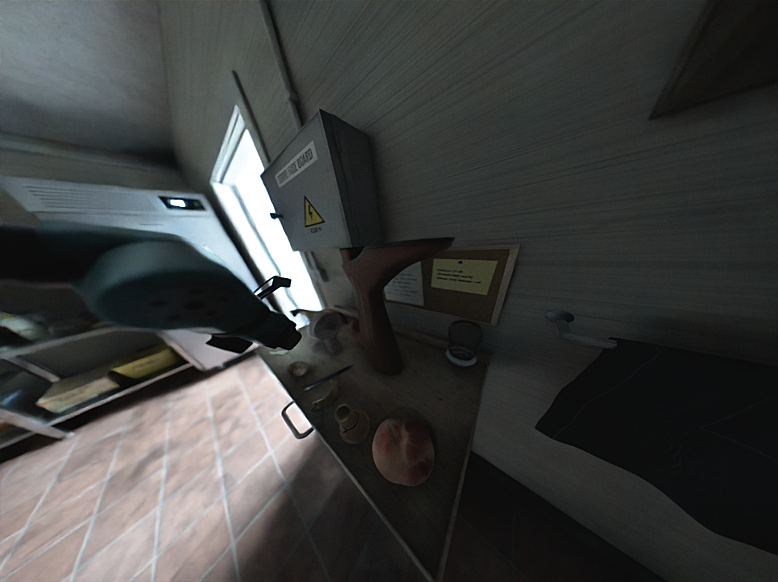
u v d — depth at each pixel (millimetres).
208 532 640
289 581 530
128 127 1038
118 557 606
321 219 387
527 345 355
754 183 154
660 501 344
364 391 382
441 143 278
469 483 696
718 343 208
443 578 510
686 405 195
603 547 506
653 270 211
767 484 179
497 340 392
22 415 941
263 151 567
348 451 276
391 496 223
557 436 321
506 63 203
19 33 588
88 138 1092
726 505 205
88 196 865
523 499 642
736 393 169
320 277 727
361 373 435
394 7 236
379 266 248
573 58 177
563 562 516
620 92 171
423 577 515
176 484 787
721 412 182
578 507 498
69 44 630
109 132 1061
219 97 593
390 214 402
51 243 111
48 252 111
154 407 1218
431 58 238
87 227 127
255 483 762
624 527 431
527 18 181
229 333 179
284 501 700
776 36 120
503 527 586
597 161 198
